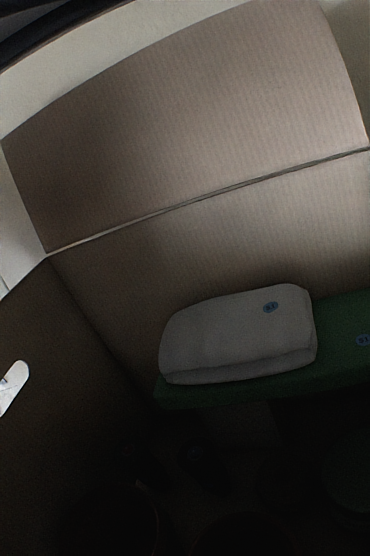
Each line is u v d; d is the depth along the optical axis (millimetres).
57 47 447
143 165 392
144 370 596
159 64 335
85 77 476
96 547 371
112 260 470
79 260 485
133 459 445
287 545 296
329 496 305
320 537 346
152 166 389
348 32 446
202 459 403
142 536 418
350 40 453
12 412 368
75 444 448
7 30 295
